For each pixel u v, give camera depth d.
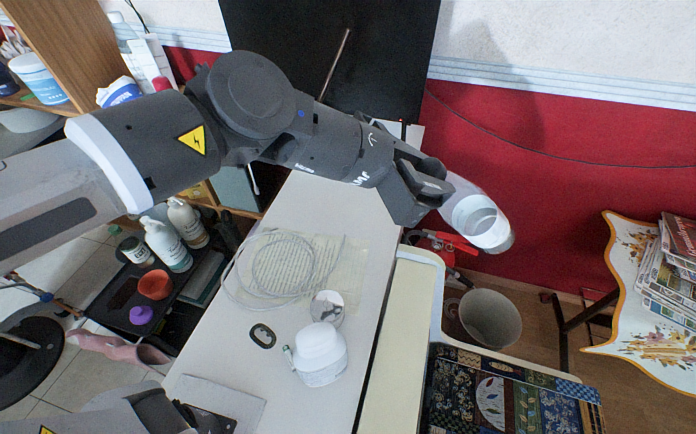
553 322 1.332
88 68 0.954
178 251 1.096
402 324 0.516
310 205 0.718
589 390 0.773
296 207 0.715
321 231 0.669
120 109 0.162
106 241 1.640
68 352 1.279
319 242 0.650
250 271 0.608
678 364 0.777
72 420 0.255
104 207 0.160
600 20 0.653
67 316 1.378
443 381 0.789
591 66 0.718
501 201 1.092
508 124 0.878
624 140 0.819
